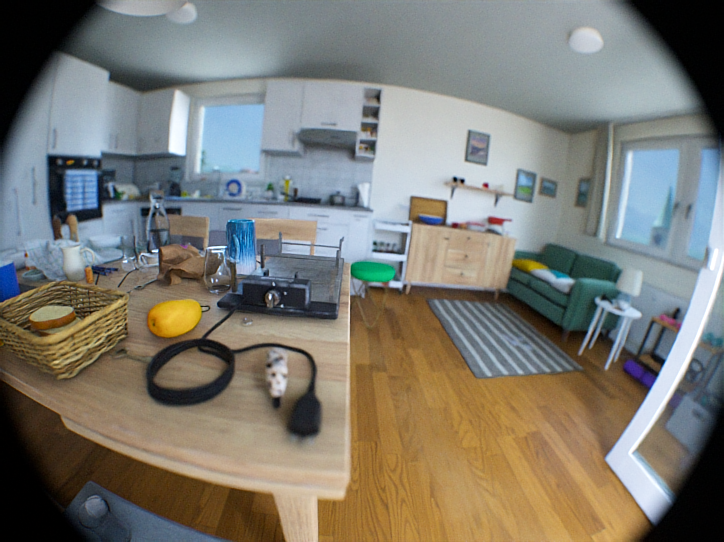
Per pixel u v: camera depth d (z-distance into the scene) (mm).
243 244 695
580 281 1877
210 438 230
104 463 630
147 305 483
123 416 218
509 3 992
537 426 1127
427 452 1004
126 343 346
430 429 1136
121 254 795
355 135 2492
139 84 2166
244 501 697
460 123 2778
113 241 799
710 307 506
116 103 1833
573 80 1572
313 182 2927
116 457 679
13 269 339
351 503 758
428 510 739
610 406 1204
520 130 2803
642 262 1854
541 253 3308
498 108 2688
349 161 2874
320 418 272
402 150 2864
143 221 2333
